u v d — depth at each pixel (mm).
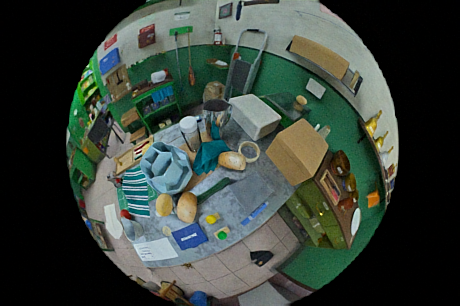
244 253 692
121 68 466
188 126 298
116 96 651
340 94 328
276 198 341
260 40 570
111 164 951
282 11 202
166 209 224
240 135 494
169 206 237
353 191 301
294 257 546
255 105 481
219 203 320
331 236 291
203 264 560
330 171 443
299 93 603
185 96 1586
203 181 357
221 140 444
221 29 771
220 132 418
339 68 198
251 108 463
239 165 360
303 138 352
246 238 805
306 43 260
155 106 1097
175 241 214
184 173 343
